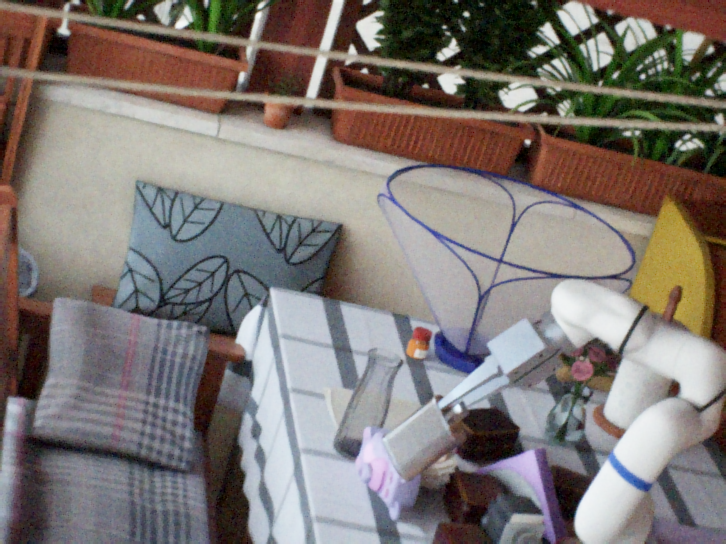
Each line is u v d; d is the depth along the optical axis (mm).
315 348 3937
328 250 4715
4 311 3820
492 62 4723
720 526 3717
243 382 4205
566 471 3591
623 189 4860
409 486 3355
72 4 4624
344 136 4714
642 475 2932
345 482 3444
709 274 4474
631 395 3942
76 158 4605
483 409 3737
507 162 4792
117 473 3858
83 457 3883
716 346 2970
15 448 3841
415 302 4871
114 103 4541
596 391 4153
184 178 4660
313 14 4732
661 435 2905
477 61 4727
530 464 3478
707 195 4891
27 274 4328
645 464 2924
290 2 4713
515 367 3065
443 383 3963
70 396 3887
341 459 3521
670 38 4794
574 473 3594
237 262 4624
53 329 3998
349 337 4040
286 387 3768
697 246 4541
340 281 4822
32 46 4402
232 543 4300
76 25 4494
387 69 4661
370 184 4727
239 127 4615
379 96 4659
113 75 4576
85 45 4529
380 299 4856
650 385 3926
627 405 3951
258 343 4176
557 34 4896
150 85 1222
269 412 3866
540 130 4787
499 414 3737
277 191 4704
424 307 4880
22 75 1212
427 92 4838
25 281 4276
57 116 4557
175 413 3962
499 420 3712
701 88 4721
